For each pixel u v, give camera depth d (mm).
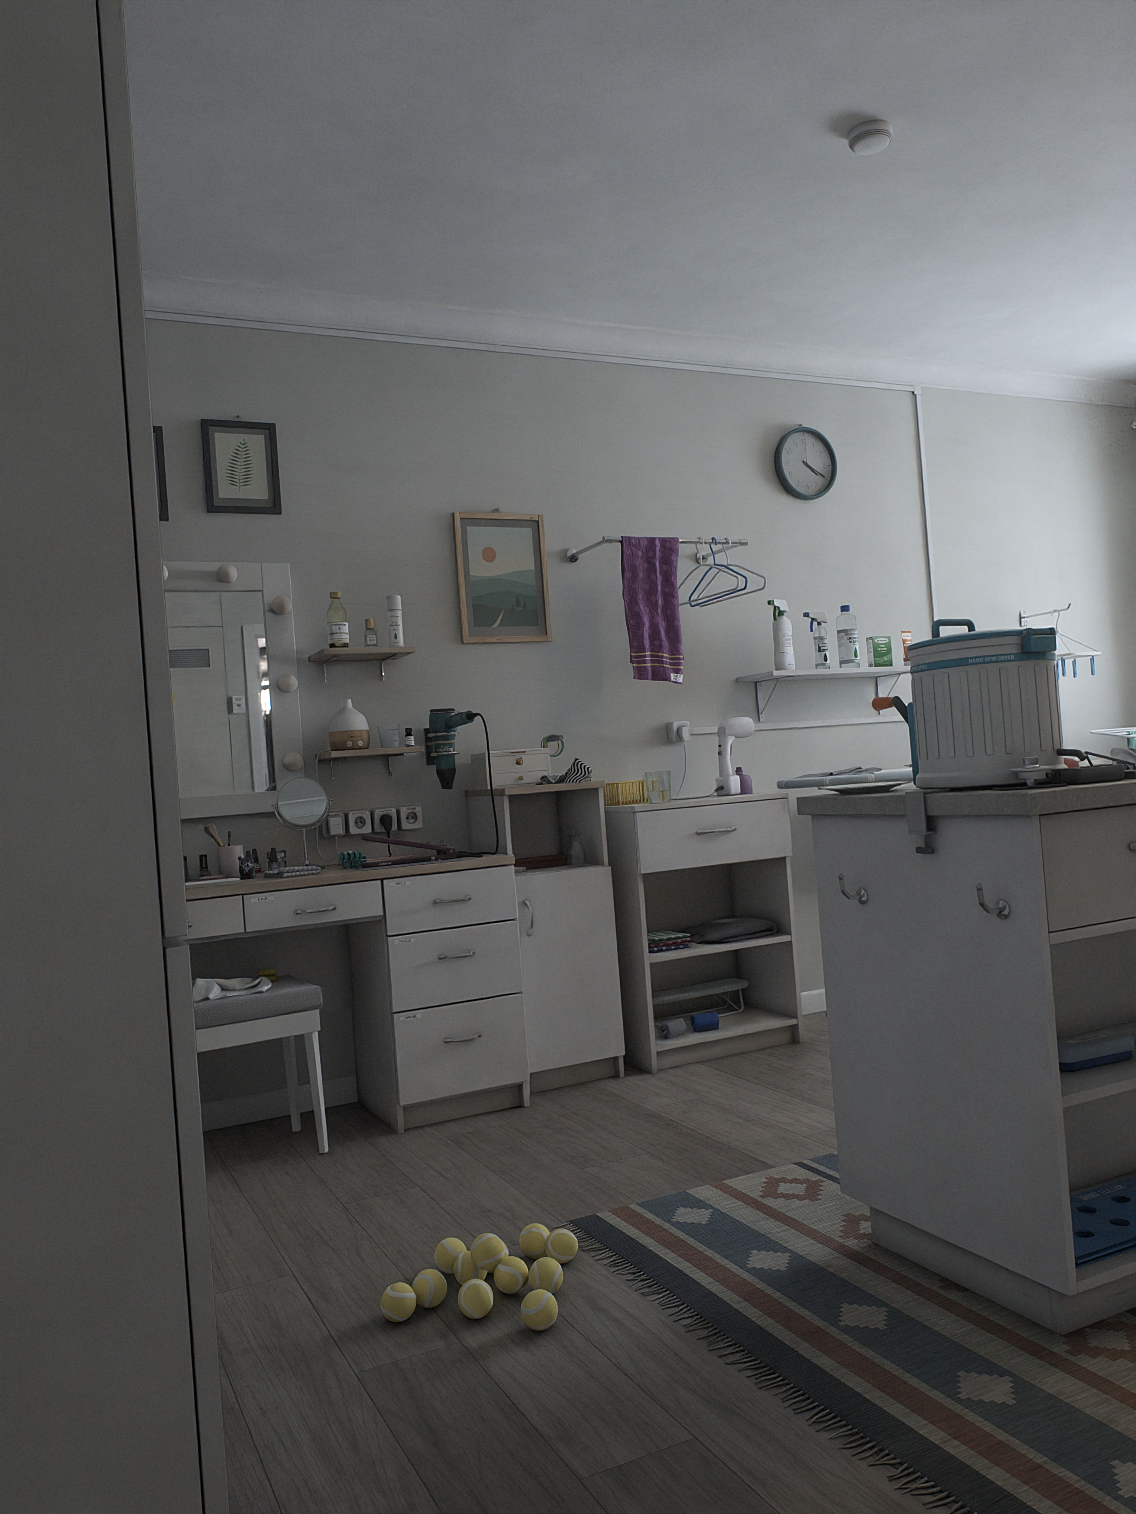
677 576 4337
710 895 4324
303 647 3722
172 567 3524
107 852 890
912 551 4836
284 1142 3342
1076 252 3853
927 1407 1755
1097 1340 1911
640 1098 3516
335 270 3573
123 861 895
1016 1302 2019
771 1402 1808
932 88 2826
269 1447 1788
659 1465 1667
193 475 3598
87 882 883
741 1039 3973
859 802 2232
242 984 3268
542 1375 1941
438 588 3928
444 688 3922
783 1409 1786
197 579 3554
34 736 872
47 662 878
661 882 4236
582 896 3716
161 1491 887
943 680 2092
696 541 4044
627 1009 3915
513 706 4028
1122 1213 2087
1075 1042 2065
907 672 4556
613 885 3950
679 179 3174
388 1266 2427
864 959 2278
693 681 4347
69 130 901
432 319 3929
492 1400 1875
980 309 4298
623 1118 3328
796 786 4071
